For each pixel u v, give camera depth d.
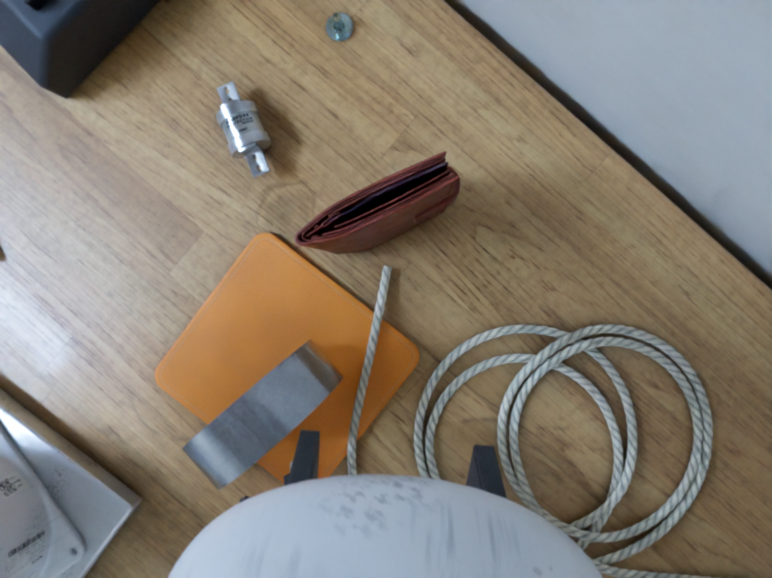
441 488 0.083
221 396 0.399
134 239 0.400
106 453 0.410
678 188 0.399
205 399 0.399
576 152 0.384
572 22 0.323
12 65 0.397
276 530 0.075
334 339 0.393
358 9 0.385
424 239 0.392
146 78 0.394
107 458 0.410
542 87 0.425
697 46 0.263
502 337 0.393
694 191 0.385
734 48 0.247
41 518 0.381
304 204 0.394
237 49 0.390
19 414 0.397
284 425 0.297
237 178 0.395
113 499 0.392
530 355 0.387
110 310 0.404
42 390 0.409
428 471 0.400
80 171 0.399
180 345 0.398
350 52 0.387
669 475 0.394
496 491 0.104
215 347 0.397
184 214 0.398
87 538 0.395
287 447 0.399
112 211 0.400
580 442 0.395
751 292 0.384
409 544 0.071
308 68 0.389
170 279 0.401
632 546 0.392
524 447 0.397
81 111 0.397
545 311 0.391
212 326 0.396
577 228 0.387
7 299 0.407
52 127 0.398
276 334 0.395
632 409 0.385
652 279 0.387
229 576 0.070
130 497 0.400
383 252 0.393
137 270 0.401
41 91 0.397
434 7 0.383
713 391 0.389
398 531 0.073
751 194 0.335
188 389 0.399
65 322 0.406
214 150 0.395
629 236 0.386
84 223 0.401
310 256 0.396
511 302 0.392
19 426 0.392
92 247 0.402
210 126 0.394
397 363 0.392
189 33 0.391
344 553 0.070
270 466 0.400
